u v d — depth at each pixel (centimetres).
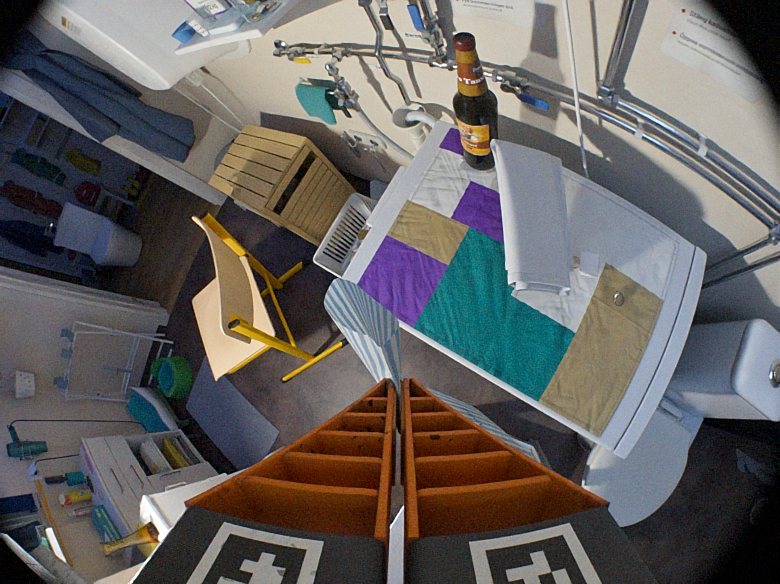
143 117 108.1
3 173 131.7
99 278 241.3
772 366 26.4
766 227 23.1
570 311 42.9
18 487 60.2
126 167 257.4
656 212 46.2
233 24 33.6
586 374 40.3
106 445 104.4
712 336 44.2
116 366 170.6
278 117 121.1
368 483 6.5
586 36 25.1
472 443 7.4
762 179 19.0
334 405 144.5
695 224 38.7
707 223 35.6
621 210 41.5
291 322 160.4
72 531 67.1
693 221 38.6
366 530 5.4
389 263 54.7
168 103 125.8
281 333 161.5
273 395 157.1
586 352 40.9
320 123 108.6
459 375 127.9
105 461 95.8
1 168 127.1
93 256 199.9
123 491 89.6
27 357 103.3
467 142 44.5
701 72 16.6
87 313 137.9
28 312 99.3
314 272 160.6
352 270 57.0
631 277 39.6
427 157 55.8
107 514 79.7
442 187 53.7
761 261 26.3
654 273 38.0
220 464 160.1
